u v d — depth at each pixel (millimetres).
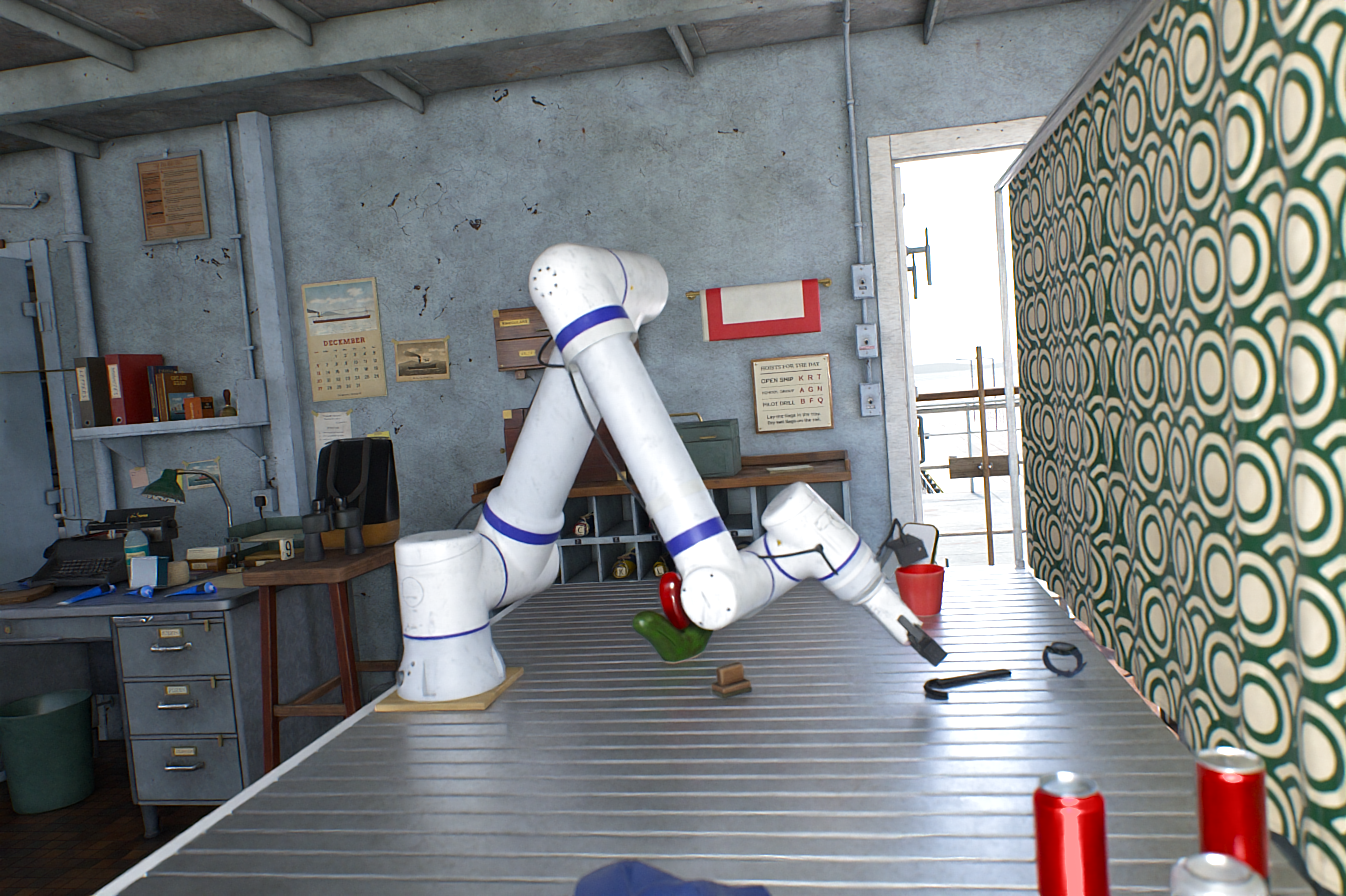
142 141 3696
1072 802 920
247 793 1414
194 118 3552
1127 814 1133
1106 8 3075
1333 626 908
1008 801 1186
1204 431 1191
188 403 3565
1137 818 1117
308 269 3620
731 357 3372
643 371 1571
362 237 3573
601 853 1137
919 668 1732
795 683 1705
